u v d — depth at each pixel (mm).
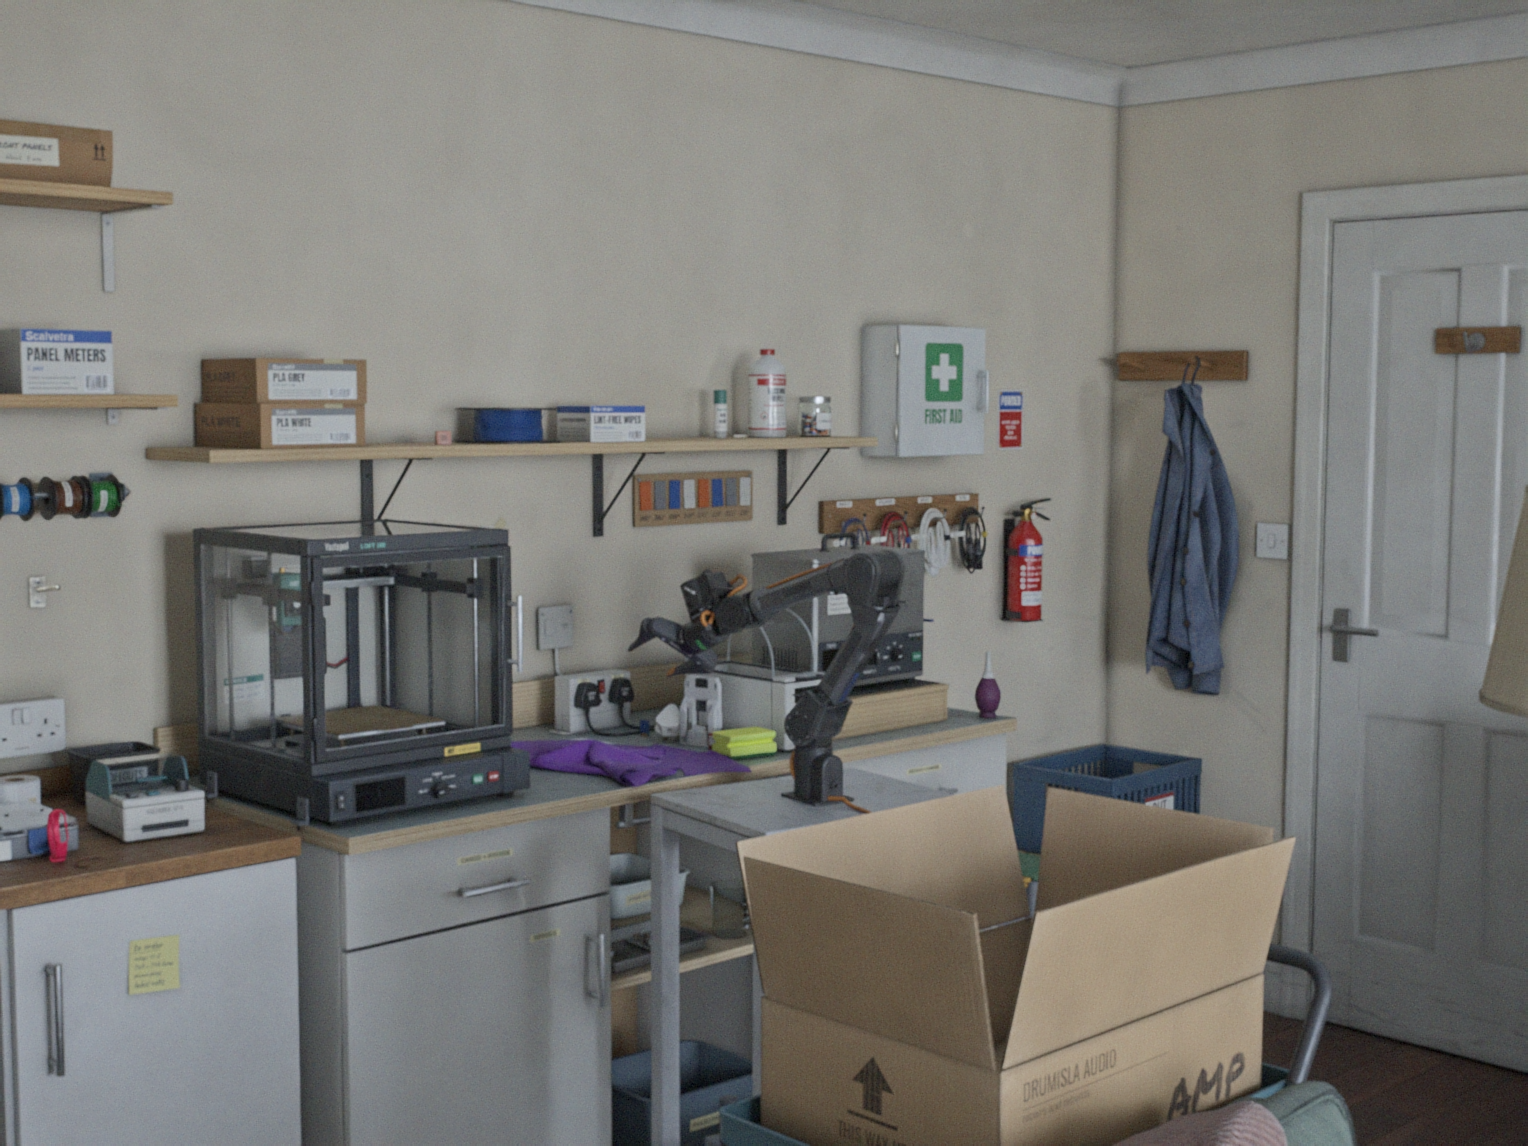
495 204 3791
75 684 3266
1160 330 5105
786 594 3197
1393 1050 4693
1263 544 4915
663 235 4094
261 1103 2938
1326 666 4821
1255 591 4950
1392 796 4720
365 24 3563
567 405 3829
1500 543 4493
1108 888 2369
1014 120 4864
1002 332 4889
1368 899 4786
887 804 3171
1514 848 4508
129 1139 2792
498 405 3829
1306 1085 1945
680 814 3177
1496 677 2148
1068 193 5035
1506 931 4535
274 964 2937
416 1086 3076
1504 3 4191
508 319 3831
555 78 3870
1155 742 5198
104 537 3283
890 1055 1991
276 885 2930
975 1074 1911
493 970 3166
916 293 4656
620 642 4089
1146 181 5107
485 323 3794
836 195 4444
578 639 4010
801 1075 2087
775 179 4307
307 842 3028
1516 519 4455
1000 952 2409
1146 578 5185
